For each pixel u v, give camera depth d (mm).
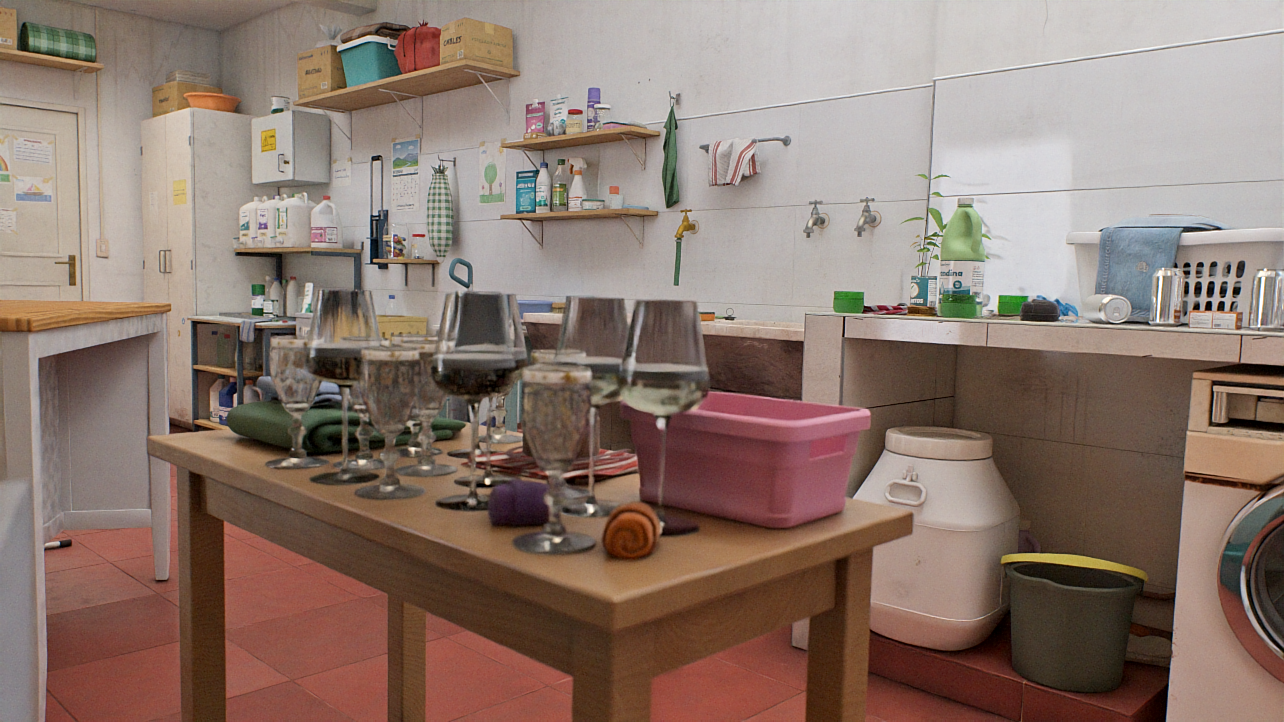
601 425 3984
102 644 2612
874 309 2662
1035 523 2877
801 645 2700
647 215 3991
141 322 2834
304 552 1183
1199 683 2032
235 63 6701
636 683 807
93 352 3047
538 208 4311
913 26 3157
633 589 761
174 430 6197
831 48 3376
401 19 5241
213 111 5968
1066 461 2805
